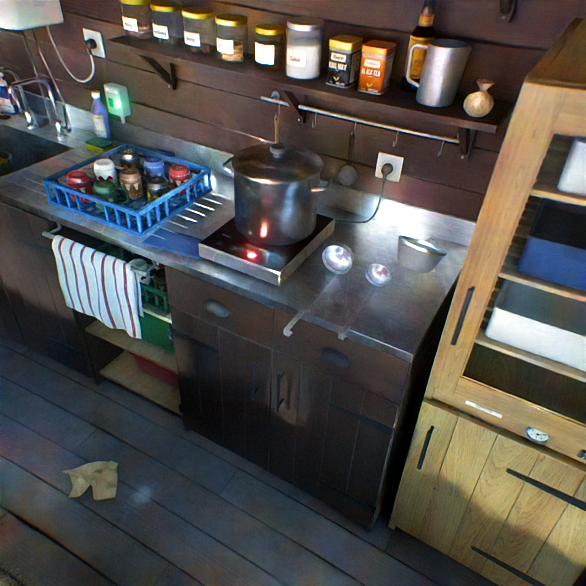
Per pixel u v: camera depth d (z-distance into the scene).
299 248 1.606
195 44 1.721
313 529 1.921
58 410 2.294
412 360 1.368
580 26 1.270
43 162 2.124
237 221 1.637
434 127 1.627
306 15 1.648
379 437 1.591
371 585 1.790
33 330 2.379
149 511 1.953
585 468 1.360
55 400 2.334
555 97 0.956
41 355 2.542
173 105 2.088
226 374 1.825
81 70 2.236
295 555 1.849
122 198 1.921
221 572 1.801
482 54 1.470
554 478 1.409
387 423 1.541
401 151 1.717
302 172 1.507
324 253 1.600
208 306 1.641
